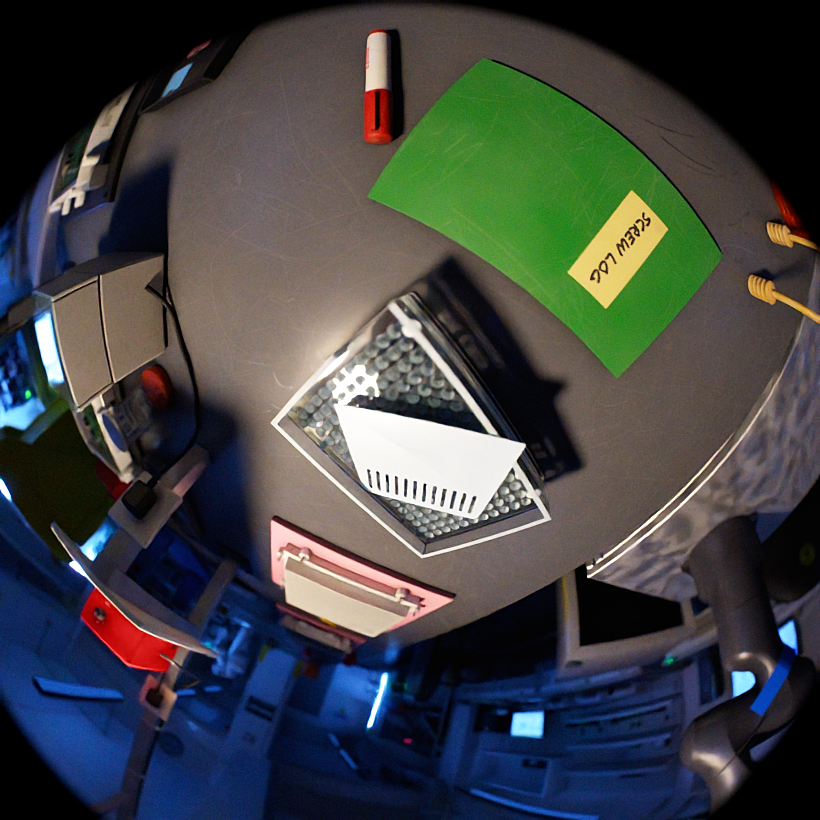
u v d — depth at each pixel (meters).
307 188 0.126
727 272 0.070
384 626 0.490
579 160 0.071
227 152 0.094
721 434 0.152
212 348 0.234
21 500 0.334
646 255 0.096
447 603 0.472
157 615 0.288
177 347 0.241
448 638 3.010
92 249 0.138
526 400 0.204
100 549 1.804
